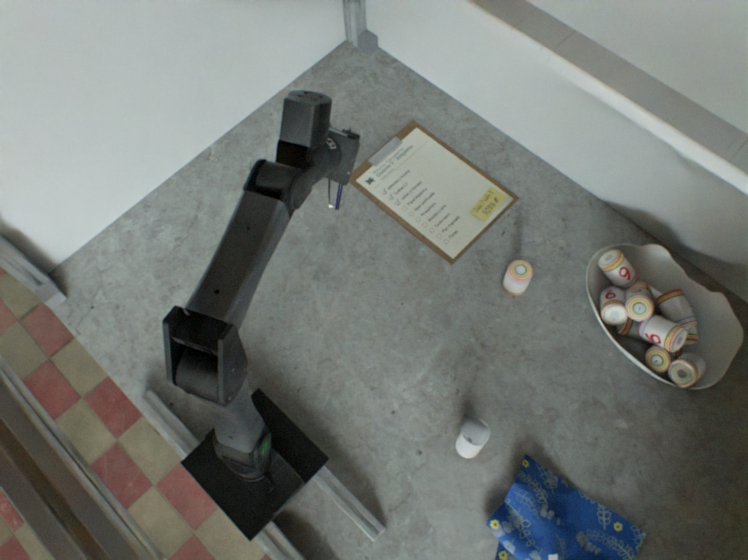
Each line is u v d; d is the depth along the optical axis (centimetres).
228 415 84.6
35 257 123.9
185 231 132.8
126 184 130.1
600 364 117.9
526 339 120.4
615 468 109.8
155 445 196.6
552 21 51.0
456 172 136.7
